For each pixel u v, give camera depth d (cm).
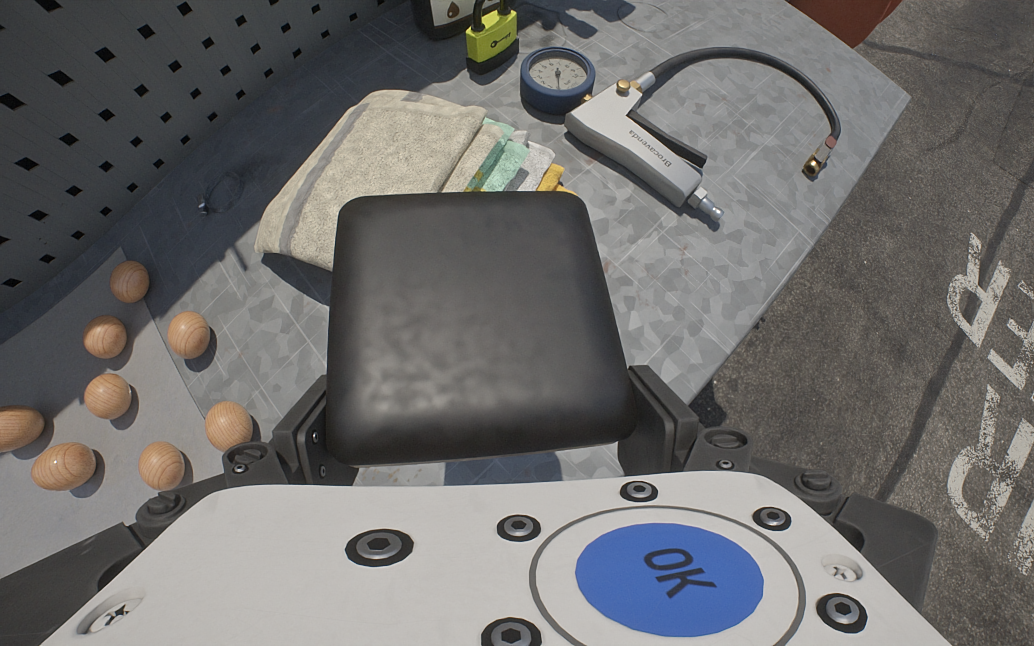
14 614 5.0
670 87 44.3
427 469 32.5
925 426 119.5
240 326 35.3
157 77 32.3
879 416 120.5
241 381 33.9
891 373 124.7
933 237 141.7
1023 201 150.7
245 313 35.6
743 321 36.7
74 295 35.3
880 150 153.0
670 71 45.1
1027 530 109.3
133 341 34.1
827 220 40.1
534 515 6.0
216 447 29.5
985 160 156.9
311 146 40.9
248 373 34.1
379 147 33.6
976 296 134.8
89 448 29.8
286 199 33.6
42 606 5.1
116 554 6.1
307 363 34.6
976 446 117.5
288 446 9.3
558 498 6.5
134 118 33.1
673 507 6.0
